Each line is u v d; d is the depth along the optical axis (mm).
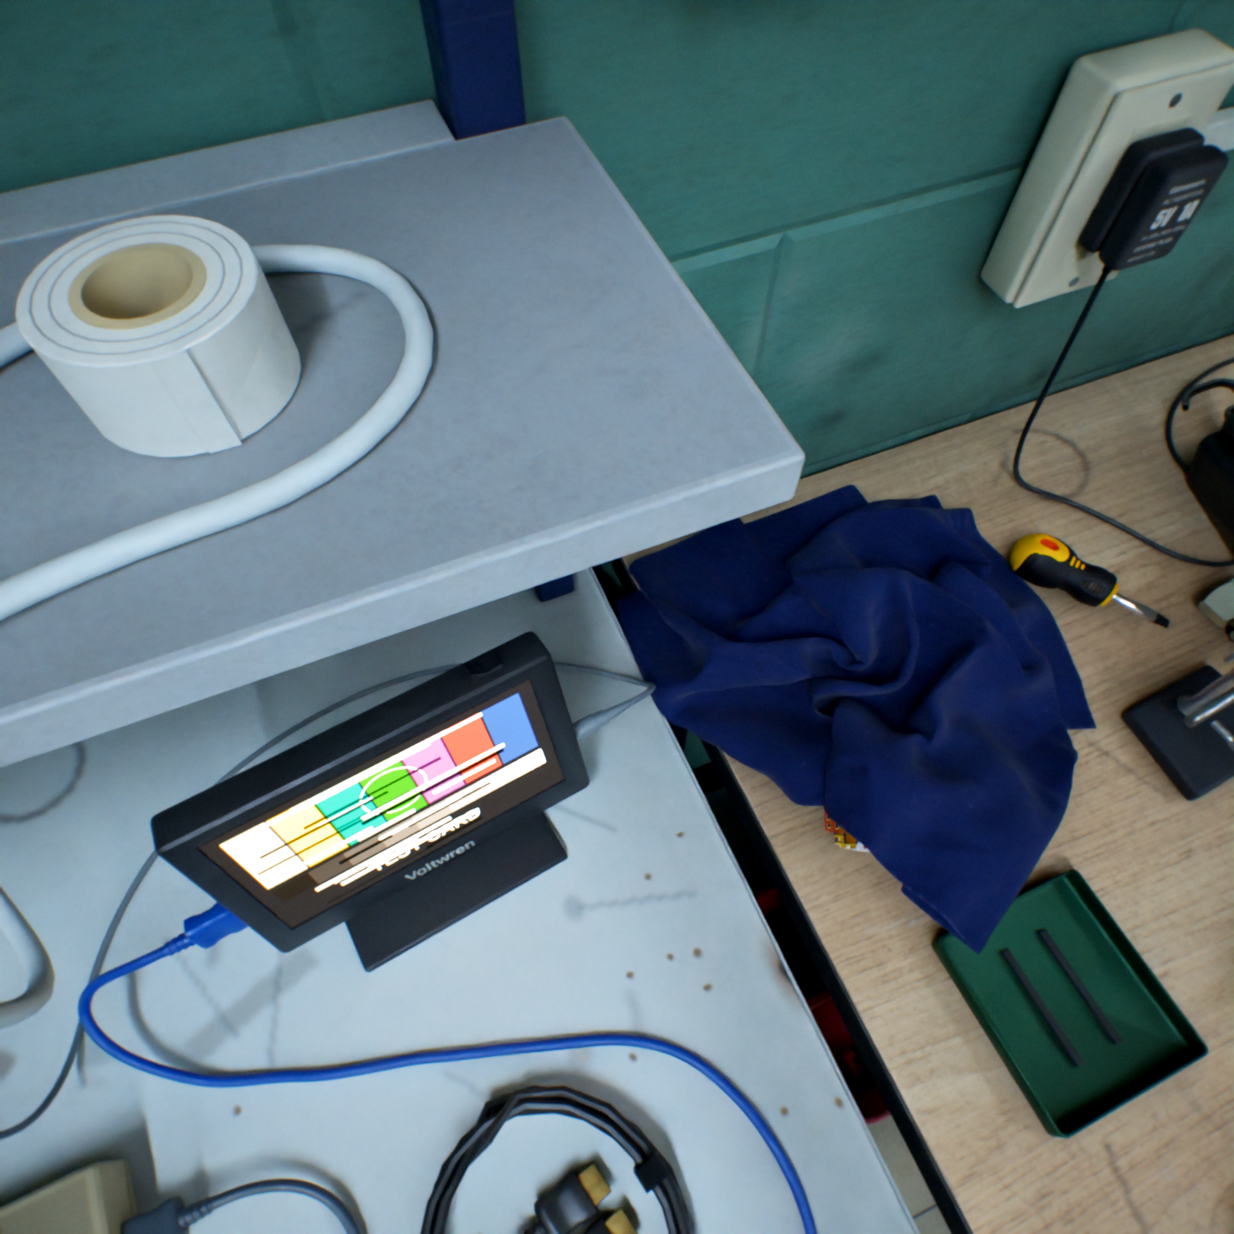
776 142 357
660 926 434
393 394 201
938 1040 407
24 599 174
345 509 193
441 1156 383
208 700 499
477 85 257
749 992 418
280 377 203
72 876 447
